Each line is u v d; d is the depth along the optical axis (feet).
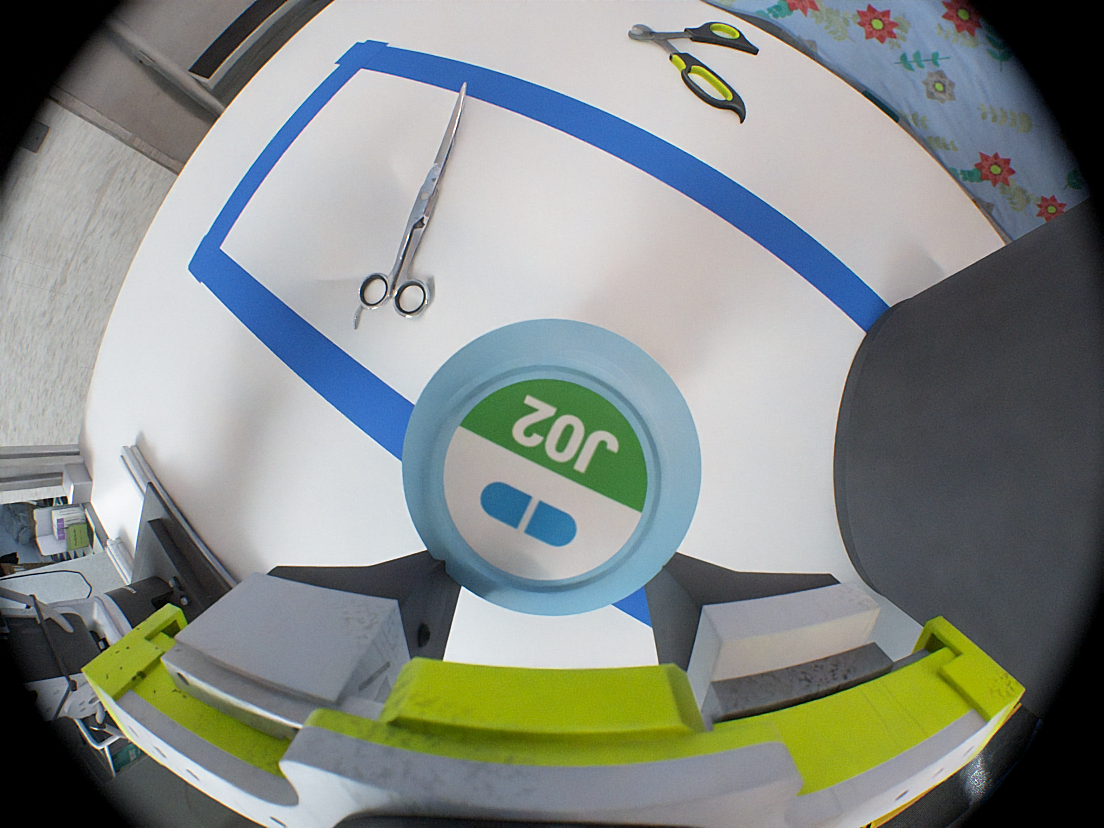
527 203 0.785
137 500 0.873
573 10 0.795
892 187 0.712
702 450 0.746
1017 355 0.249
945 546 0.359
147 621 0.168
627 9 0.782
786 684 0.168
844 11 0.509
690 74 0.764
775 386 0.736
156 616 0.177
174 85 1.130
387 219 0.810
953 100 0.482
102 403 0.906
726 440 0.743
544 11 0.801
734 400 0.743
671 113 0.766
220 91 1.460
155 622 0.171
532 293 0.779
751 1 0.691
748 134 0.750
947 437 0.376
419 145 0.811
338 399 0.806
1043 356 0.203
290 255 0.831
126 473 0.804
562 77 0.789
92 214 0.918
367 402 0.800
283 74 0.873
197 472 0.843
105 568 3.144
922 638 0.174
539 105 0.790
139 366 0.881
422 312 0.786
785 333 0.737
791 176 0.740
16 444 0.932
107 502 0.895
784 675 0.176
